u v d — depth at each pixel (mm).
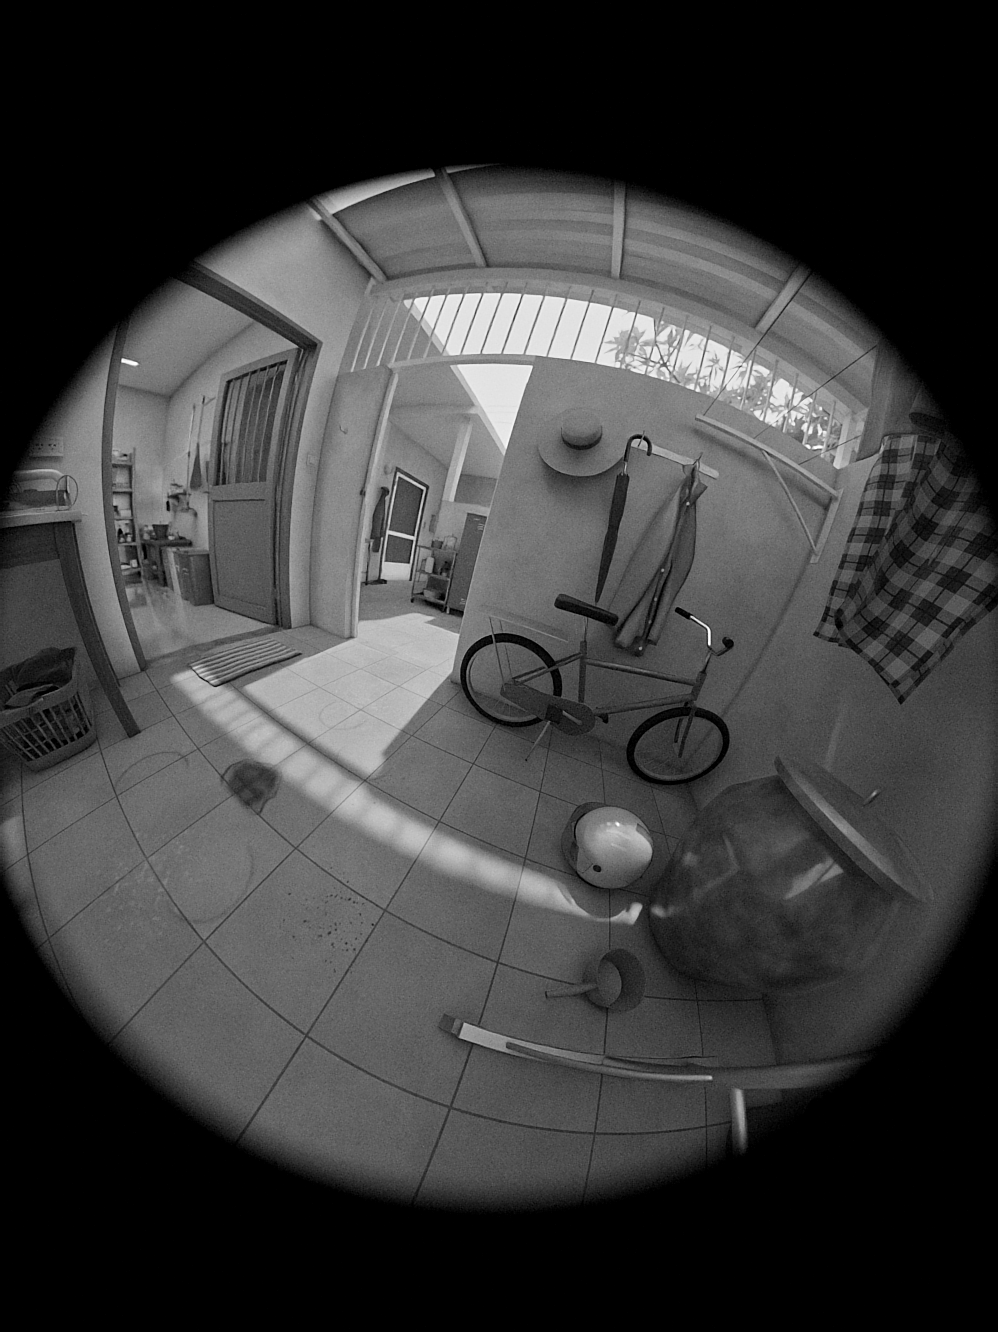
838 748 454
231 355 722
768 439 548
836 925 146
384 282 535
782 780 357
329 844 540
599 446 765
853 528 313
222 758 599
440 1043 244
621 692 1248
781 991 166
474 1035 234
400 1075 178
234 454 1138
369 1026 240
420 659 1705
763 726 813
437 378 1722
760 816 345
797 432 1852
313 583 1567
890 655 231
